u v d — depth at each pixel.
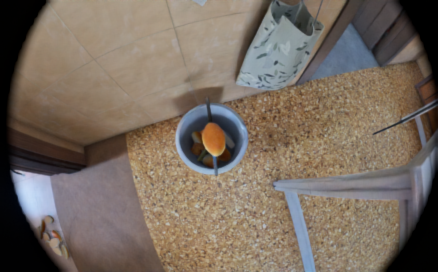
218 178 1.012
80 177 1.000
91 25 0.345
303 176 1.008
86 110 0.693
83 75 0.498
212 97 1.005
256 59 0.618
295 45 0.476
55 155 0.721
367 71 1.189
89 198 0.968
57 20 0.265
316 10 0.522
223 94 1.009
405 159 1.006
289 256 0.889
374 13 0.971
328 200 0.968
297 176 1.009
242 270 0.874
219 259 0.895
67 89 0.514
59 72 0.423
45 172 0.851
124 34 0.429
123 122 0.941
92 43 0.402
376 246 0.850
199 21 0.485
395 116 1.096
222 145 0.578
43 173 0.872
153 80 0.692
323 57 0.881
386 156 1.020
